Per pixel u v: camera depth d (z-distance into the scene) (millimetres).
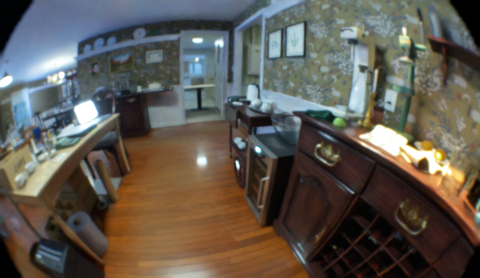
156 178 1605
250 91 1679
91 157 1864
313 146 642
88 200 1001
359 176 429
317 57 1026
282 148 931
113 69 2261
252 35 2843
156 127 3152
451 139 251
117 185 1393
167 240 945
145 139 2562
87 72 2019
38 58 861
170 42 2469
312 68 1111
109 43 1956
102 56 2029
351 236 516
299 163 749
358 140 409
